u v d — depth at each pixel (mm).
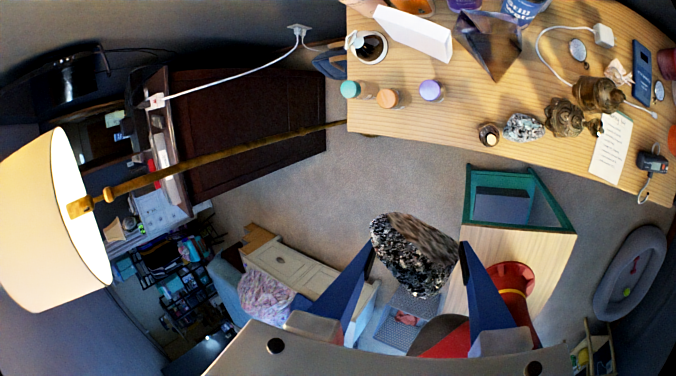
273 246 2073
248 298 1509
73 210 226
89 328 924
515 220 761
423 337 311
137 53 734
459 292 595
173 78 622
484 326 59
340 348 56
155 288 3493
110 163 2205
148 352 2244
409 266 110
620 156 169
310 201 1813
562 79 229
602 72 158
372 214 1508
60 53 263
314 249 1994
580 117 185
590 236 638
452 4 279
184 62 1290
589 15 127
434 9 327
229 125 893
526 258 439
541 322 897
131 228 2130
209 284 4375
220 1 498
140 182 366
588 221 644
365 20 422
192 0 435
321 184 1685
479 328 60
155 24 505
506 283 439
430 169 1184
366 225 1567
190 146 752
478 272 89
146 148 842
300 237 2053
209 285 4377
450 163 1106
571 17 163
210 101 786
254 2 561
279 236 2230
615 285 436
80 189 324
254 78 939
